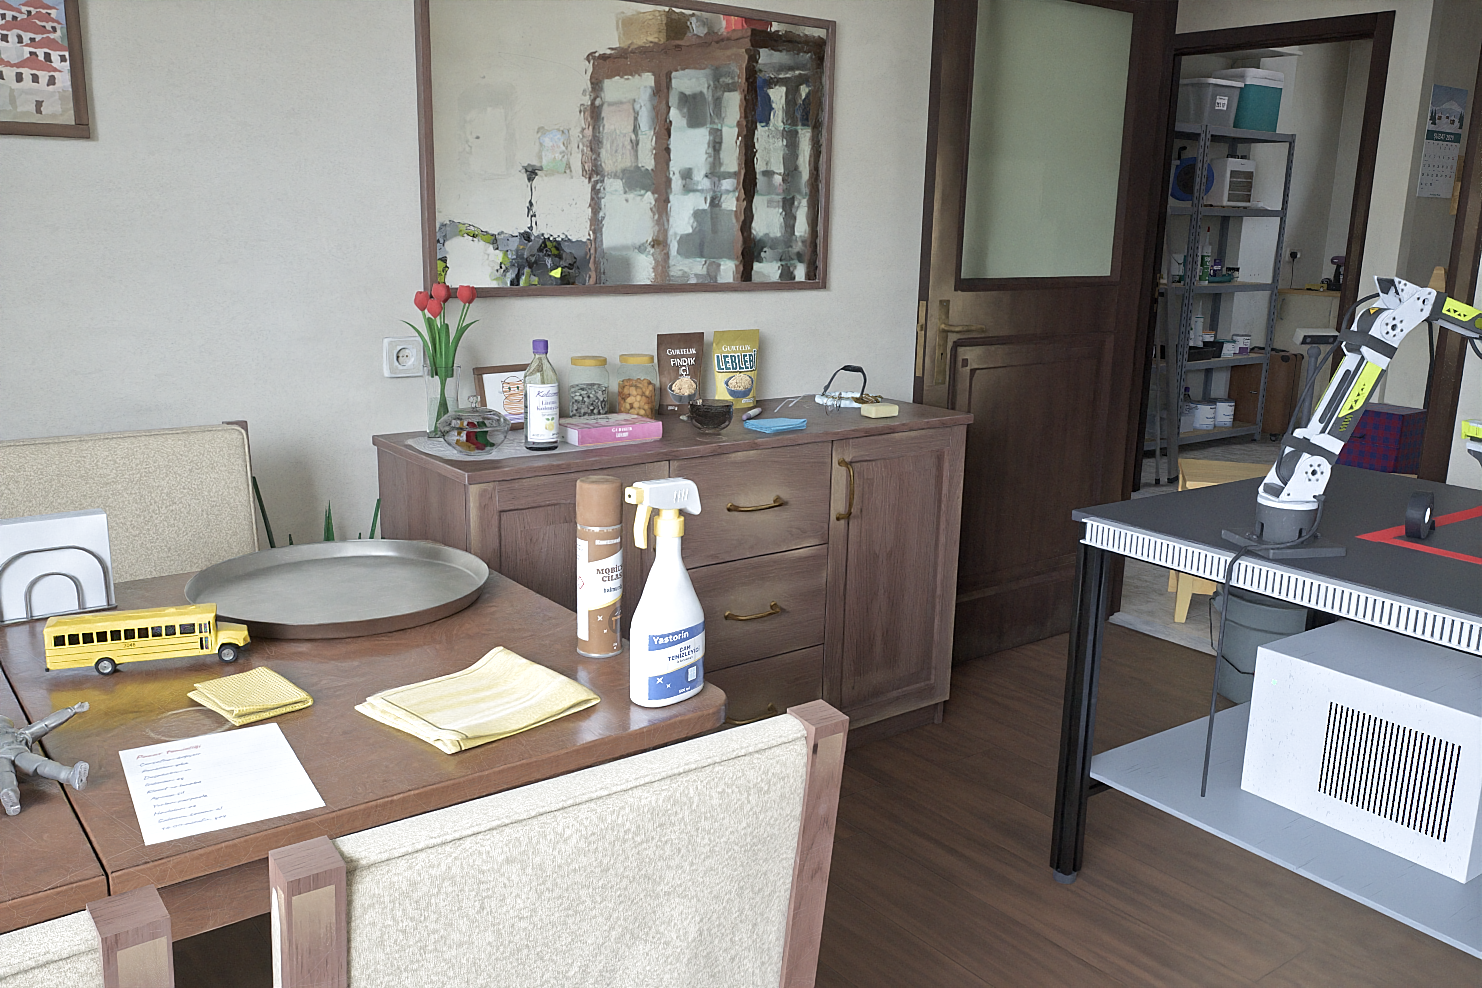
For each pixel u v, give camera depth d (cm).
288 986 72.9
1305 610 326.8
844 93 319.0
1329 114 810.6
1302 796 227.5
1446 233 510.2
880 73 325.0
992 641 373.4
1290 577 195.5
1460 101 493.5
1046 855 258.5
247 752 122.6
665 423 281.4
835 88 316.9
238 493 213.9
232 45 229.0
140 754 121.6
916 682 314.1
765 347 319.2
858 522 289.9
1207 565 207.5
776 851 95.4
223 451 212.0
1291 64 751.8
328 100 241.3
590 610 149.7
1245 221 754.1
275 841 108.2
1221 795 235.1
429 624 161.4
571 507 241.7
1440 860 208.1
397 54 247.7
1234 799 233.5
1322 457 204.4
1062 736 243.0
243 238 236.6
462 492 229.0
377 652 150.9
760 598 275.3
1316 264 836.6
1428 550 210.0
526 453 243.6
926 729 320.5
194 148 228.4
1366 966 222.4
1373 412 469.3
